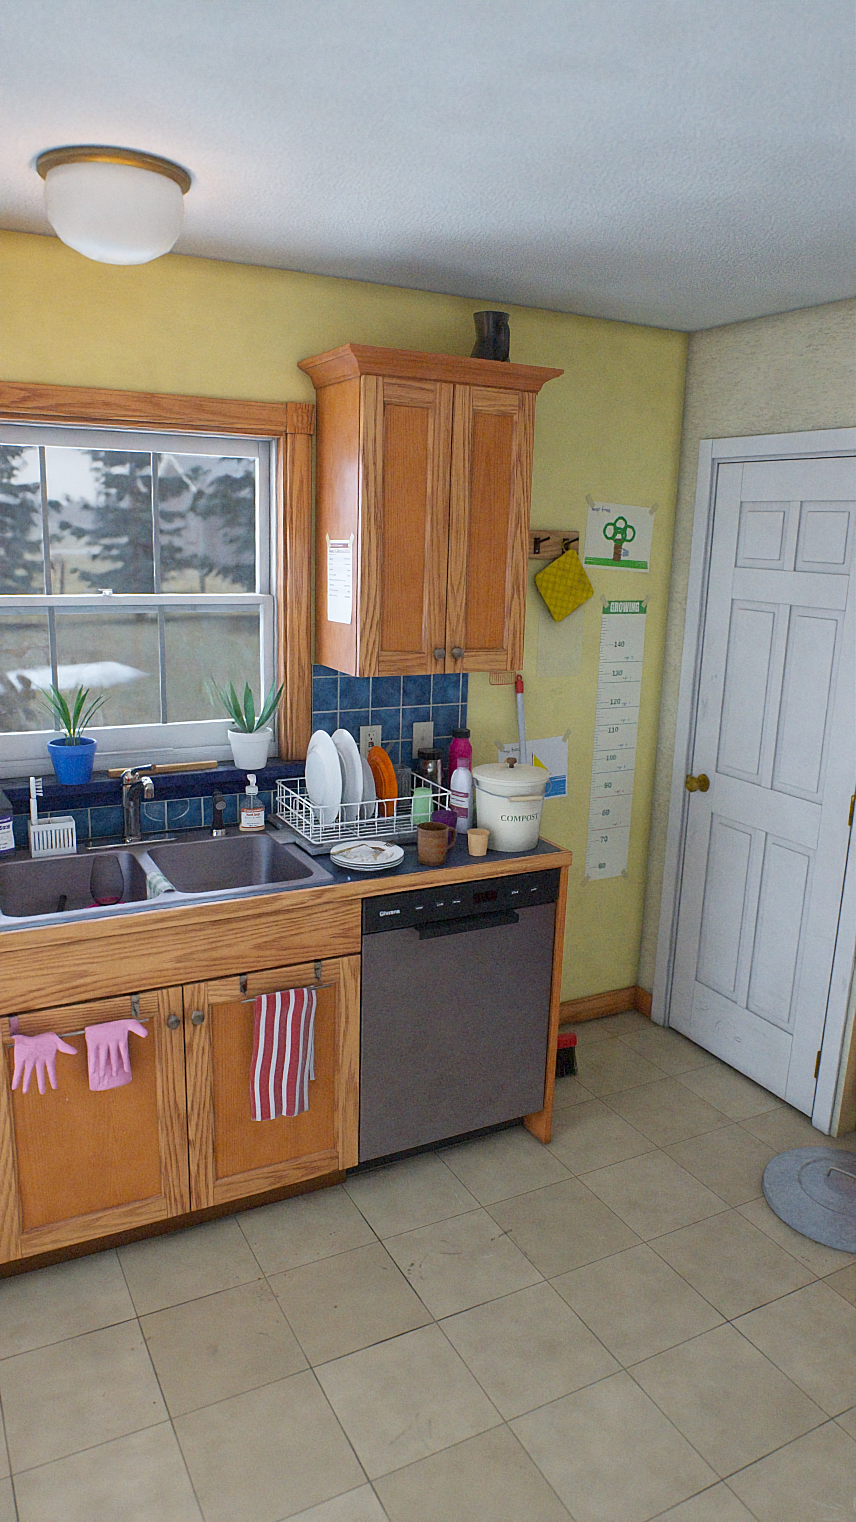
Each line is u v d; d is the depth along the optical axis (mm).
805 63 1394
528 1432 1999
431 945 2637
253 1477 1880
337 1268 2442
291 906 2396
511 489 2773
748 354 3098
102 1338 2198
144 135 1743
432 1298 2354
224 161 1864
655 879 3703
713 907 3449
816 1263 2500
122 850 2647
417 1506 1834
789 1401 2086
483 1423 2017
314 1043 2536
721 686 3327
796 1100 3174
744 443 3125
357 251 2464
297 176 1938
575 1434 1997
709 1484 1892
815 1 1227
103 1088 2232
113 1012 2258
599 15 1287
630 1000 3836
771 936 3221
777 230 2171
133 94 1572
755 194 1948
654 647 3535
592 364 3171
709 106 1553
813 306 2864
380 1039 2626
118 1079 2245
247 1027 2437
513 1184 2785
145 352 2547
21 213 2207
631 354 3231
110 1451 1922
